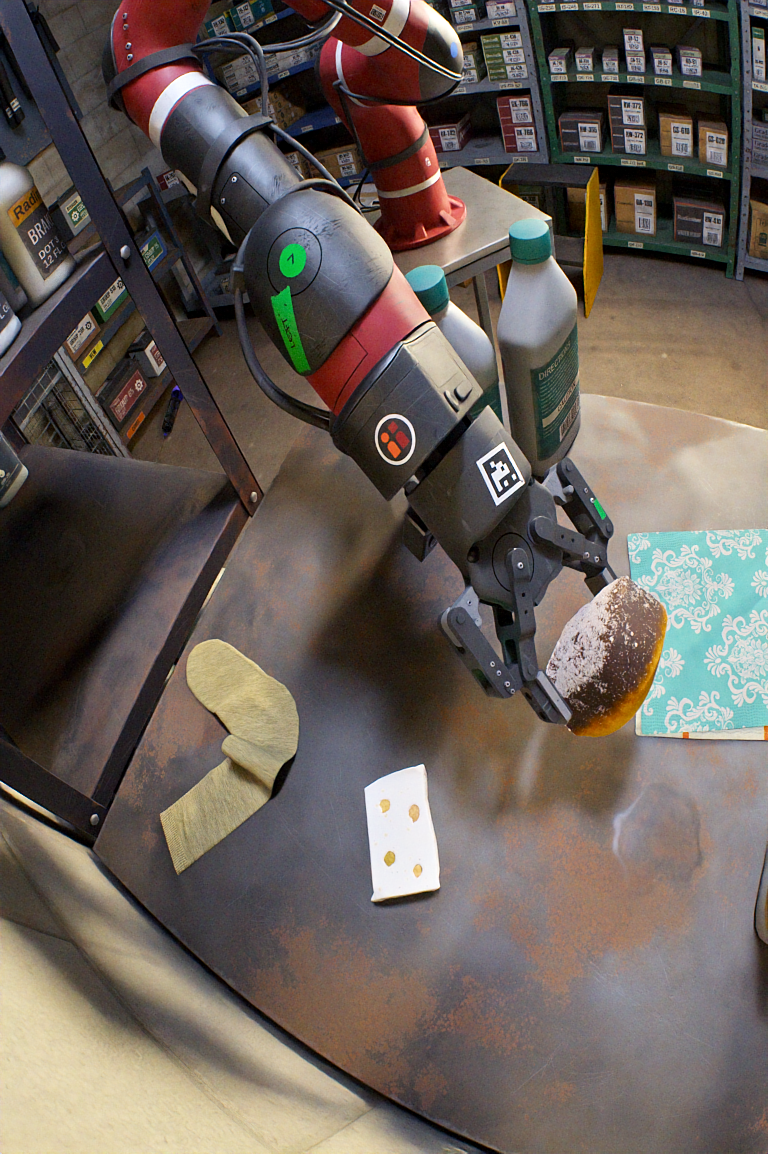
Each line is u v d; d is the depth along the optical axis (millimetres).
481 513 303
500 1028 315
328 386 313
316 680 527
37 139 1898
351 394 284
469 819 411
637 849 350
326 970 377
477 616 321
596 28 1734
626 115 1706
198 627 615
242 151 411
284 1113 237
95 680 629
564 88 2037
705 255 1905
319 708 509
